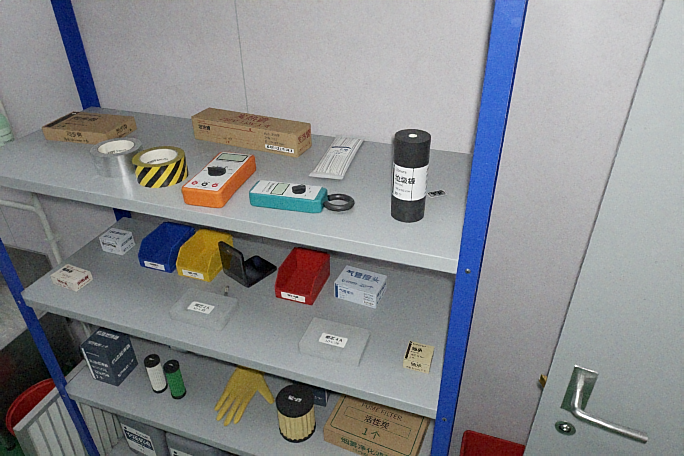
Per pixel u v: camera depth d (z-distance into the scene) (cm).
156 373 153.3
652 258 82.2
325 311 131.1
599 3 96.9
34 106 161.3
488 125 70.0
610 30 98.6
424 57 113.1
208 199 98.1
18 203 184.6
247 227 95.8
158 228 152.6
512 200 123.9
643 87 71.1
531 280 134.0
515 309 140.5
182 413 151.2
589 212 119.1
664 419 96.0
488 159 72.6
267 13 119.8
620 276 86.3
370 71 118.8
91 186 107.5
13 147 125.6
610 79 103.1
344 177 109.8
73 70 143.2
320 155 119.7
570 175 116.0
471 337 151.1
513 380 154.5
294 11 117.4
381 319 128.4
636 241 82.1
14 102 163.4
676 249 79.7
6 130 158.6
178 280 142.6
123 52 139.2
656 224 79.3
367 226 93.0
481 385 160.1
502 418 164.7
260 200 98.2
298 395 141.1
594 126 108.8
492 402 162.4
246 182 108.3
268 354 118.7
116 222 169.3
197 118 125.2
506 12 62.0
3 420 195.3
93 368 158.9
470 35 107.5
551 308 136.5
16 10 143.8
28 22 144.6
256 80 130.1
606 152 110.7
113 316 130.3
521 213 124.9
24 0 141.1
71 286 138.4
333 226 93.1
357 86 121.8
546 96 108.8
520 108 111.9
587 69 103.5
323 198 97.2
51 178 110.9
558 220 122.7
